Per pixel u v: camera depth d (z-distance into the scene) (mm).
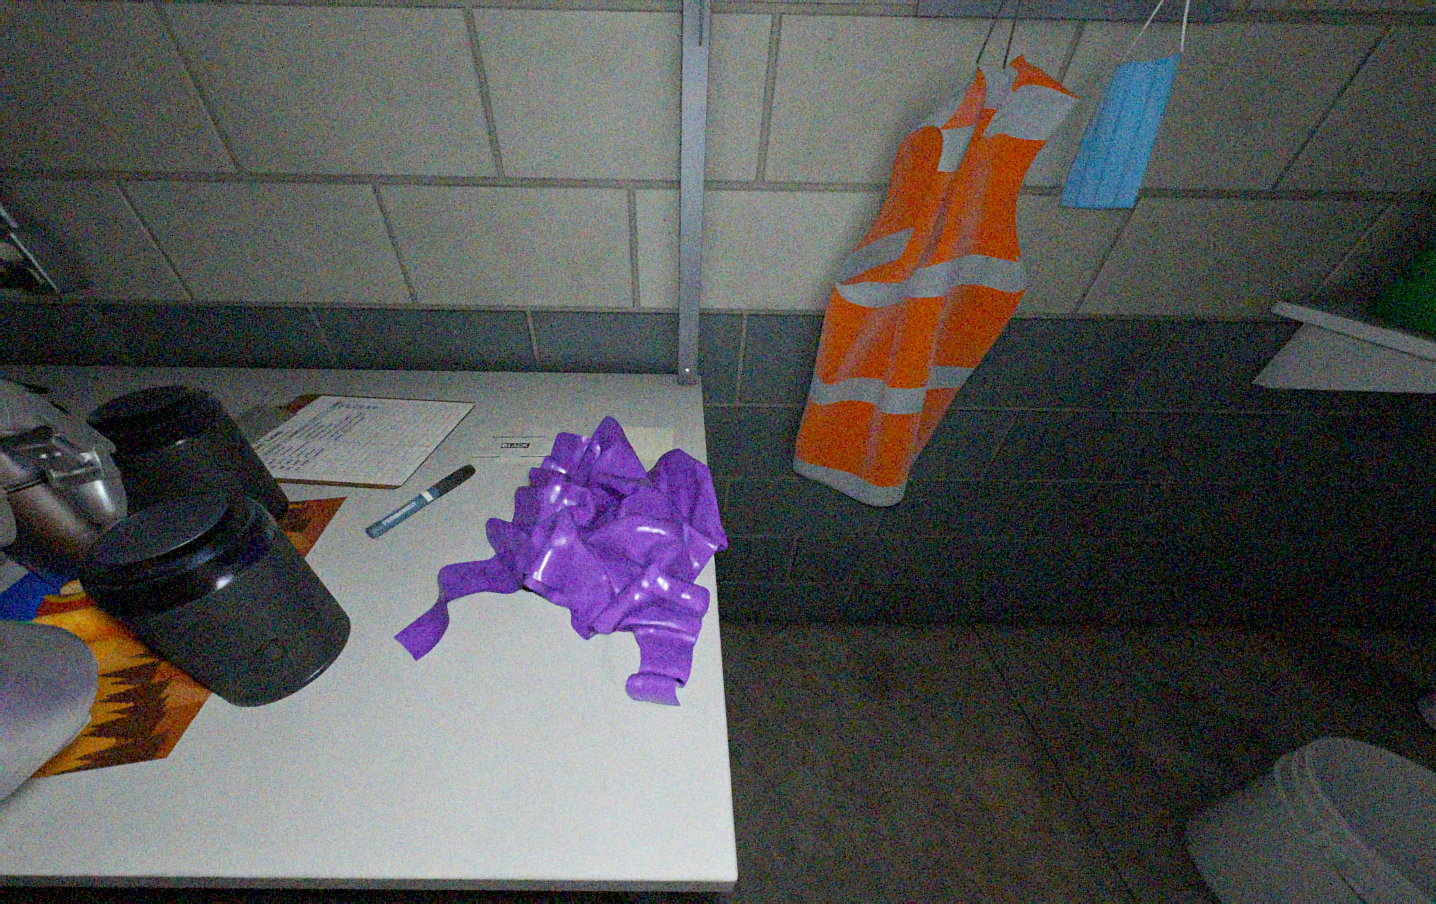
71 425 293
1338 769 857
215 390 777
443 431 674
